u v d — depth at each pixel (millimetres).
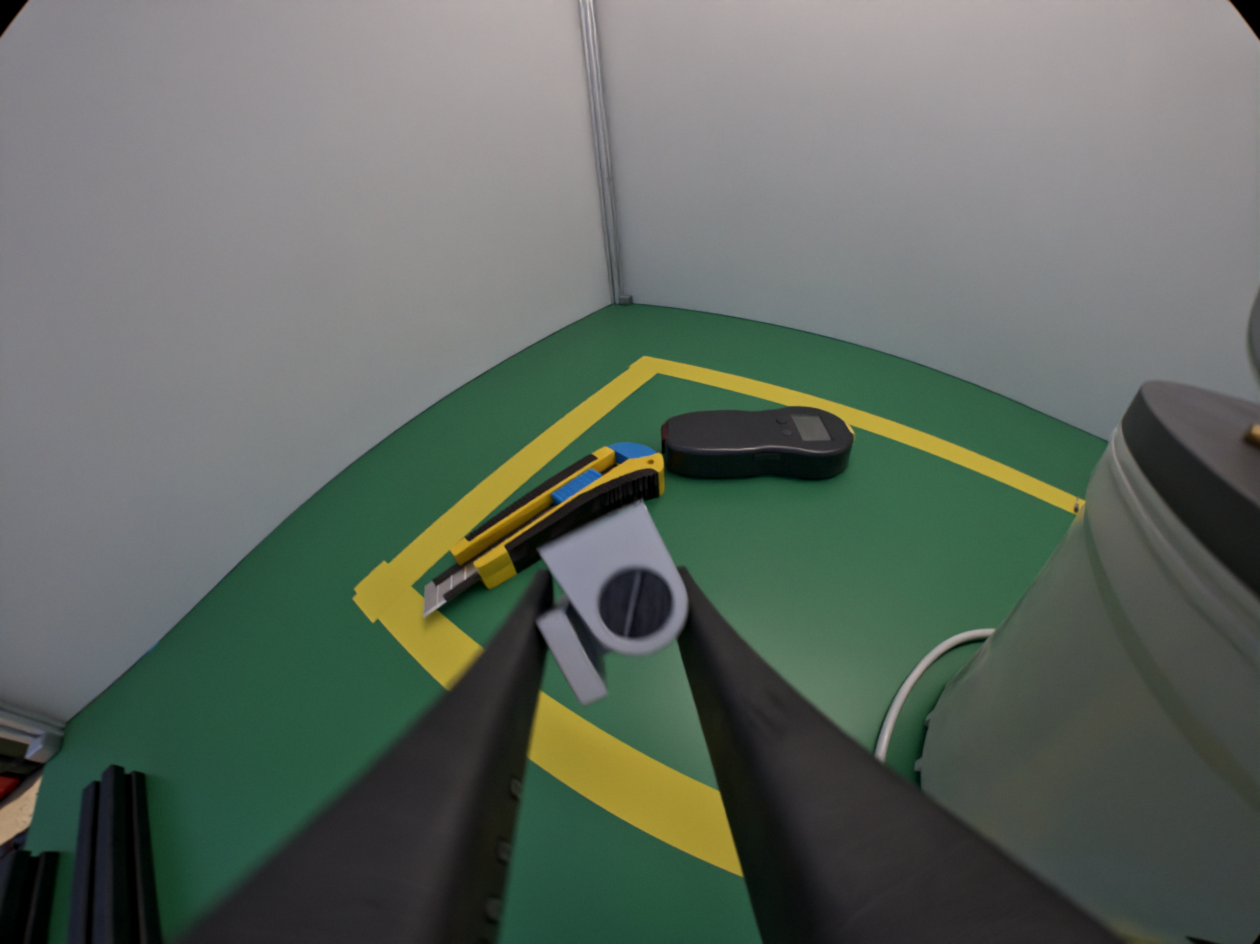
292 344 333
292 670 236
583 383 533
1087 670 66
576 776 193
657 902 132
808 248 544
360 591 300
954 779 118
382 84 262
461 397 544
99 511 179
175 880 99
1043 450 360
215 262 220
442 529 351
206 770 156
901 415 432
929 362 530
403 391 490
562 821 172
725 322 676
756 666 54
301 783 168
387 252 390
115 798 109
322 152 257
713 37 363
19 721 118
